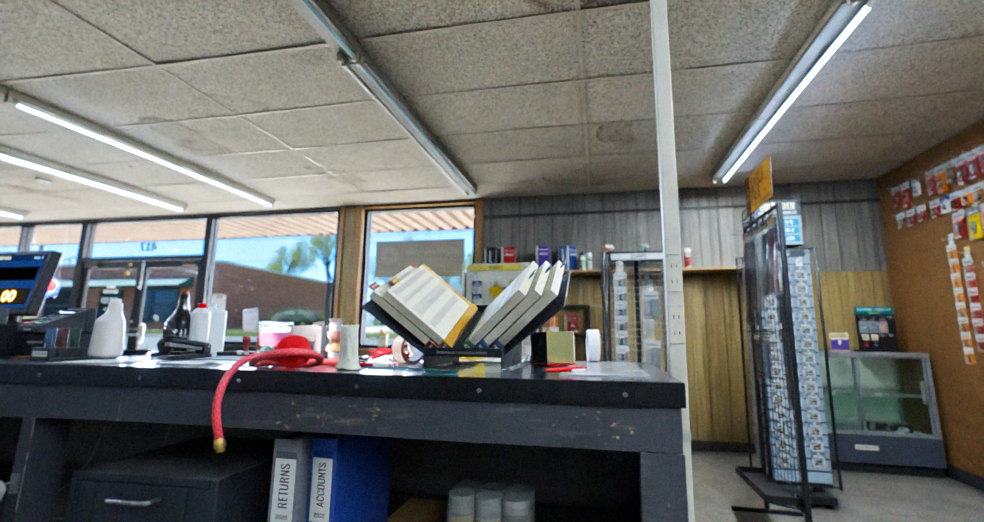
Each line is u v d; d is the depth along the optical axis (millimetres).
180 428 1913
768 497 2322
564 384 949
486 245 5090
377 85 2660
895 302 4153
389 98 2808
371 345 5236
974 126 3292
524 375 1042
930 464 3574
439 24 2273
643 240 4746
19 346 1648
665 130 1215
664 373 1120
